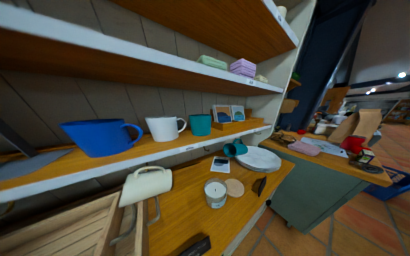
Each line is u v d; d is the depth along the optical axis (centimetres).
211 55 37.8
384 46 135.8
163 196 31.8
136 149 21.2
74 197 29.7
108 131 17.0
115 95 26.5
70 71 17.8
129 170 36.2
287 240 63.2
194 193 32.9
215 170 44.5
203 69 18.6
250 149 61.5
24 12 8.0
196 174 42.1
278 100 46.5
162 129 23.9
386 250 59.0
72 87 22.0
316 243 61.9
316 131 85.9
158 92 32.2
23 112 19.7
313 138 75.9
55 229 21.8
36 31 8.6
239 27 27.3
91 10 19.8
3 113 18.6
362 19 58.7
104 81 24.4
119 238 19.1
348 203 87.6
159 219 25.3
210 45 35.4
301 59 80.9
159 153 19.8
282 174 42.3
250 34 29.9
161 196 31.8
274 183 37.3
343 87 199.3
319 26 73.1
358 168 39.0
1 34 8.7
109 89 25.5
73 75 20.2
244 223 24.5
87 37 10.1
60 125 14.1
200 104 43.3
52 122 22.2
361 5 58.5
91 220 23.6
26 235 19.4
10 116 19.1
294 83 75.7
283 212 69.2
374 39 120.5
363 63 186.9
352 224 71.9
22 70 17.4
